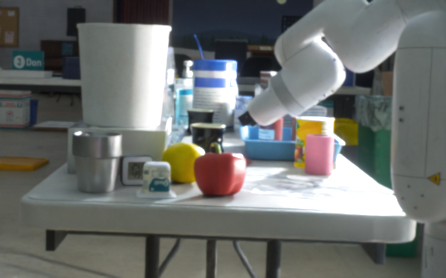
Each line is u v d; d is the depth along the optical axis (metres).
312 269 3.352
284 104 1.174
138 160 1.248
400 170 0.945
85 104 1.402
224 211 1.095
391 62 15.702
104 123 1.373
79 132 1.214
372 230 1.087
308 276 3.243
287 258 3.522
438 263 1.012
